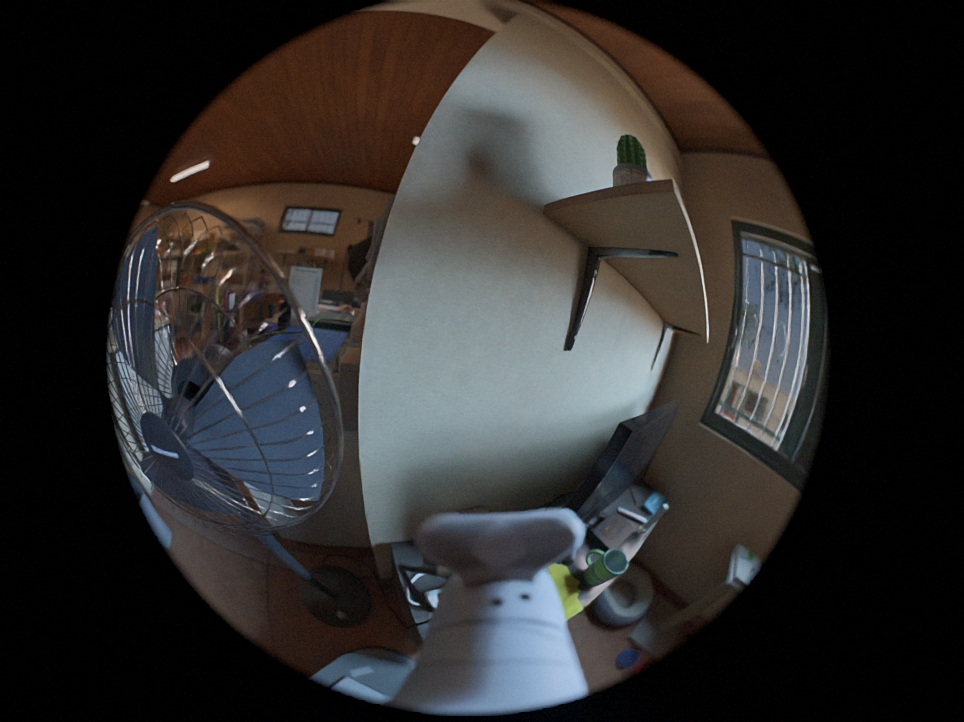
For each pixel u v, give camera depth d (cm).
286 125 56.7
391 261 21.1
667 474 64.0
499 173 21.6
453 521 8.8
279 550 16.4
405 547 36.6
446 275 24.1
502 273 26.9
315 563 42.4
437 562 7.3
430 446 31.4
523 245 26.6
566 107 19.0
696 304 27.3
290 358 14.2
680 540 38.0
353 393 26.1
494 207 23.2
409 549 36.3
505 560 7.1
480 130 18.0
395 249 20.8
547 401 39.2
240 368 11.1
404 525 36.6
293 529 42.4
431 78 50.2
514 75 13.4
